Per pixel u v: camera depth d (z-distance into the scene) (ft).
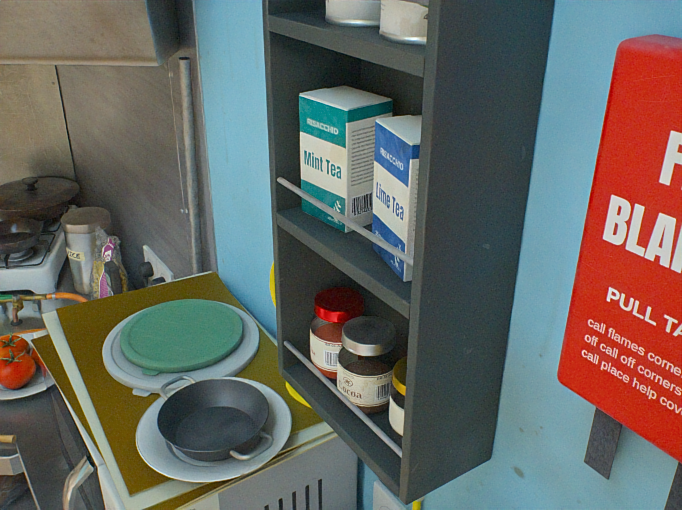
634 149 1.456
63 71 6.211
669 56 1.343
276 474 2.835
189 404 2.933
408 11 1.663
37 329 5.326
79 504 3.641
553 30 1.711
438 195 1.713
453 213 1.769
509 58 1.665
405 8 1.663
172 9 3.594
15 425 4.436
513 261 1.991
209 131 3.723
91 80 5.486
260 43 2.992
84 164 6.462
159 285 3.872
